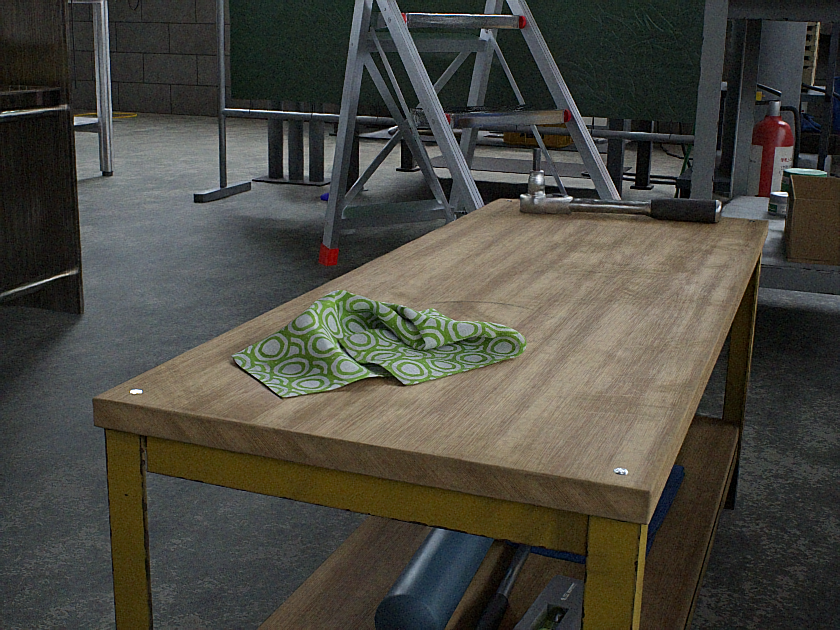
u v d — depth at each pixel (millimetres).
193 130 6365
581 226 1420
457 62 3032
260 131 6381
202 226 3548
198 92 7209
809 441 1836
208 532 1471
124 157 5154
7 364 2141
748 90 2870
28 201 2484
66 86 2376
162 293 2702
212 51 7103
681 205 1456
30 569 1361
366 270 1151
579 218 1476
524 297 1055
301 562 1397
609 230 1397
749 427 1895
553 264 1198
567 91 2791
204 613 1272
